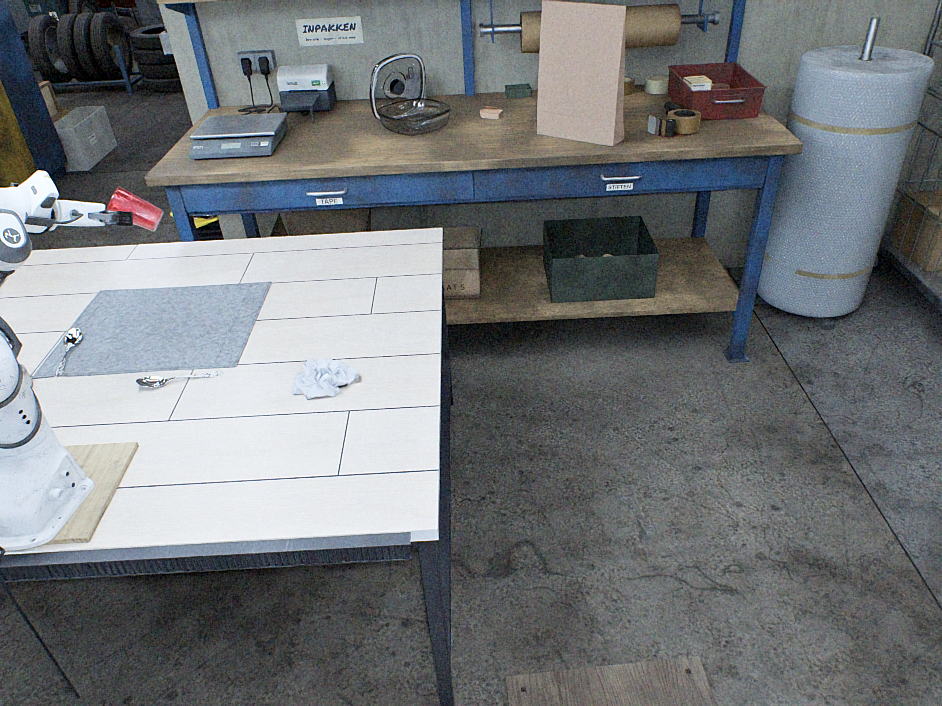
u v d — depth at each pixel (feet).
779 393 9.046
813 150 9.062
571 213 11.116
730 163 8.091
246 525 4.496
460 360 9.936
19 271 7.482
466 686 6.080
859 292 10.071
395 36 9.605
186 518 4.566
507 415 8.936
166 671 6.317
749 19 9.567
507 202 10.992
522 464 8.220
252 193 8.188
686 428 8.592
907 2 9.483
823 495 7.635
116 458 4.987
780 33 9.674
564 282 9.475
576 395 9.196
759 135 8.128
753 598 6.651
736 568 6.929
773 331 10.167
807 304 10.093
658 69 9.912
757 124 8.435
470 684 6.093
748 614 6.517
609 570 6.977
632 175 8.150
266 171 7.926
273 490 4.733
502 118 9.051
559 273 9.397
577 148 8.051
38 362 6.086
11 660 6.474
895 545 7.066
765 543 7.156
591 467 8.131
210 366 5.900
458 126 8.871
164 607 6.861
